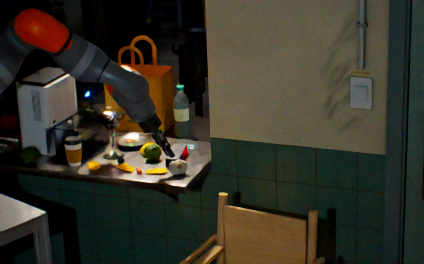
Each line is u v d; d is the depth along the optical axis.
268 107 3.858
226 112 3.923
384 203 3.822
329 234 3.957
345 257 3.968
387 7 3.575
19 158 4.095
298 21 3.701
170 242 4.214
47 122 4.060
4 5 6.382
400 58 3.610
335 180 3.870
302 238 3.652
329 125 3.800
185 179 3.857
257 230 3.730
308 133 3.840
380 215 3.858
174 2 9.250
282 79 3.800
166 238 4.213
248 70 3.833
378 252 3.914
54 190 4.317
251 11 3.748
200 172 3.928
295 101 3.813
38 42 3.581
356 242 3.930
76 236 4.362
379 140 3.755
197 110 6.122
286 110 3.837
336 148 3.823
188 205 4.123
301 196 3.941
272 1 3.708
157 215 4.189
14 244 4.489
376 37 3.625
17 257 4.508
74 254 4.398
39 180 4.325
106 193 4.235
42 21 3.559
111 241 4.310
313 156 3.866
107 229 4.296
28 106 4.066
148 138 4.212
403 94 3.653
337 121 3.784
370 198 3.847
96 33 8.491
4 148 4.198
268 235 3.715
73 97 4.191
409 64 3.633
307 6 3.670
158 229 4.211
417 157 3.727
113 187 4.213
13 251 4.504
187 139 4.322
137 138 4.243
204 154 4.076
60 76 4.102
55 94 4.068
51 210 4.359
